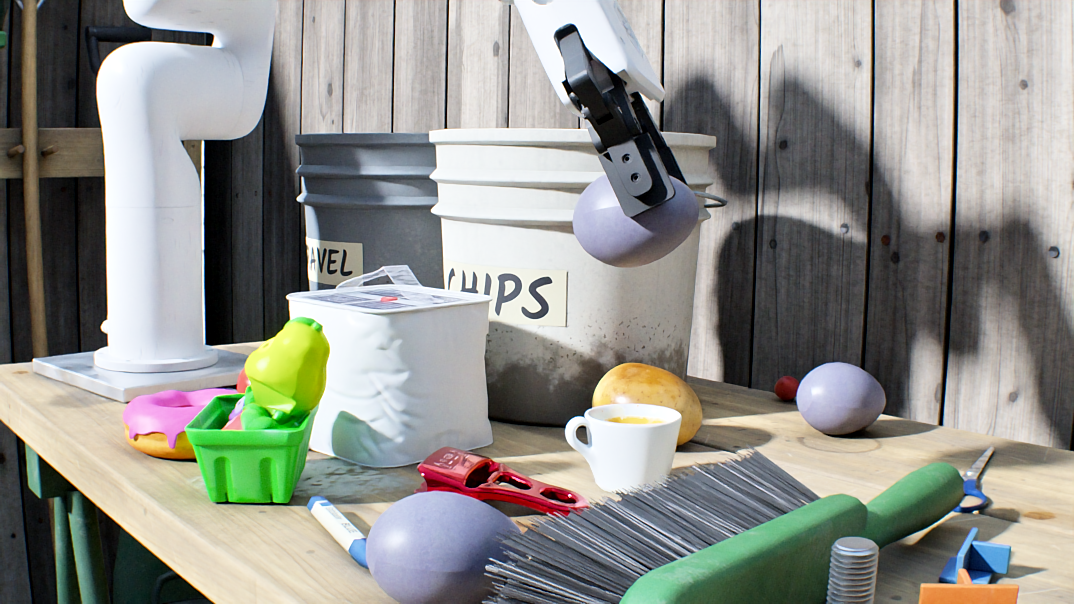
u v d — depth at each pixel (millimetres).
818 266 1110
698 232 981
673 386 848
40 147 1905
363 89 1754
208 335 2270
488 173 911
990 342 963
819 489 752
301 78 1910
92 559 967
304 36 1895
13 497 2044
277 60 1976
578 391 922
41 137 1904
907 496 602
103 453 799
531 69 1435
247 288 2109
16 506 2049
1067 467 789
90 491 798
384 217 1137
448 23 1576
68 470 842
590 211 668
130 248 1038
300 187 1929
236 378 1061
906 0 1010
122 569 1815
